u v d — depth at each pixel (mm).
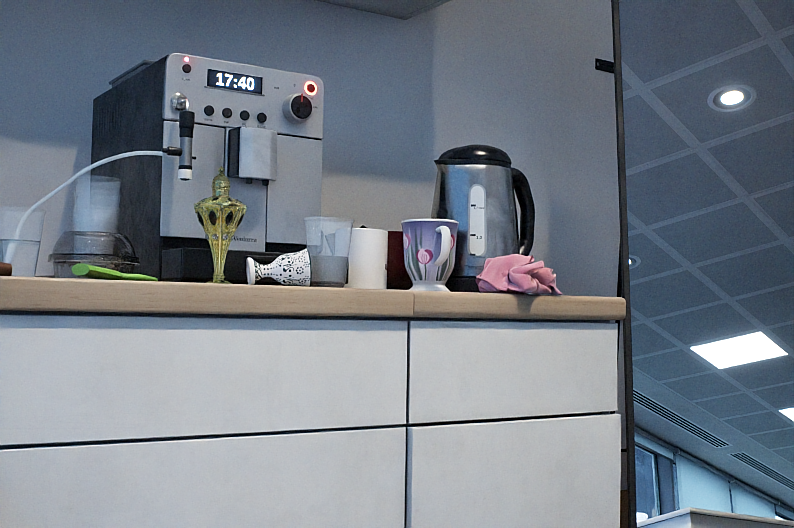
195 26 1800
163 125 1366
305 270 1269
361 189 1991
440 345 1332
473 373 1363
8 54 1610
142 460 1094
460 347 1352
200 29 1806
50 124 1646
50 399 1040
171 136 1369
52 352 1043
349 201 1974
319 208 1499
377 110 2020
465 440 1339
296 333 1210
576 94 2343
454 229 1464
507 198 1560
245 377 1169
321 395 1226
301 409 1210
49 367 1040
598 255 2365
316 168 1498
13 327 1021
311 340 1221
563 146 2312
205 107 1396
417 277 1458
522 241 1666
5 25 1609
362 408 1259
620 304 1518
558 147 2303
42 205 1634
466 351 1357
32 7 1635
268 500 1180
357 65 1997
